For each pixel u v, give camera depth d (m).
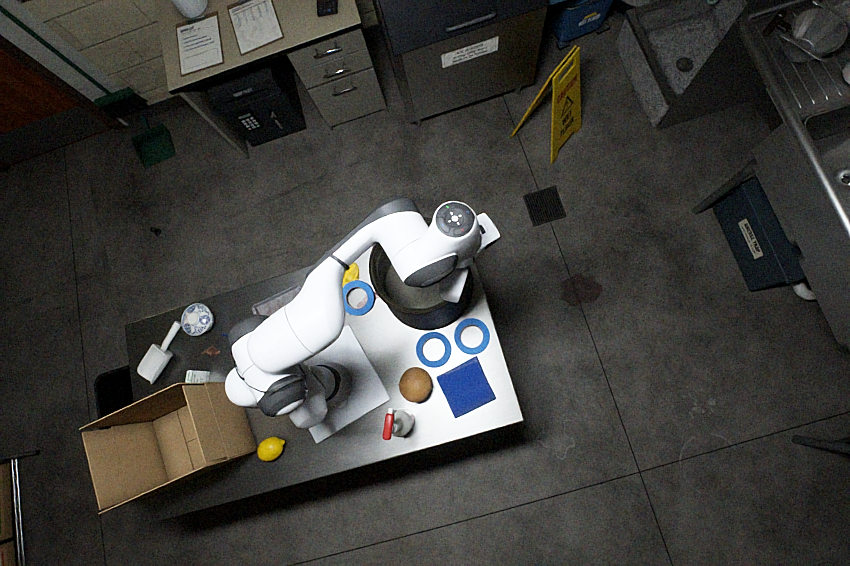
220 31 2.116
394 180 2.661
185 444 1.571
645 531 2.125
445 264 0.792
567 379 2.313
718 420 2.180
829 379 2.150
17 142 2.867
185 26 2.144
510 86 2.482
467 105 2.698
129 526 2.451
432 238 0.765
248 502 2.395
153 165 2.906
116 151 2.968
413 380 1.424
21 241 2.924
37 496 2.555
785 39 1.613
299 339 0.781
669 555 2.091
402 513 2.285
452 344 1.530
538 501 2.214
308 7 2.077
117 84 2.663
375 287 1.300
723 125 2.472
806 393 2.152
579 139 2.564
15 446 2.635
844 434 2.095
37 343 2.755
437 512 2.264
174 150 2.900
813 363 2.174
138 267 2.768
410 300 1.564
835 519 2.030
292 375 0.870
